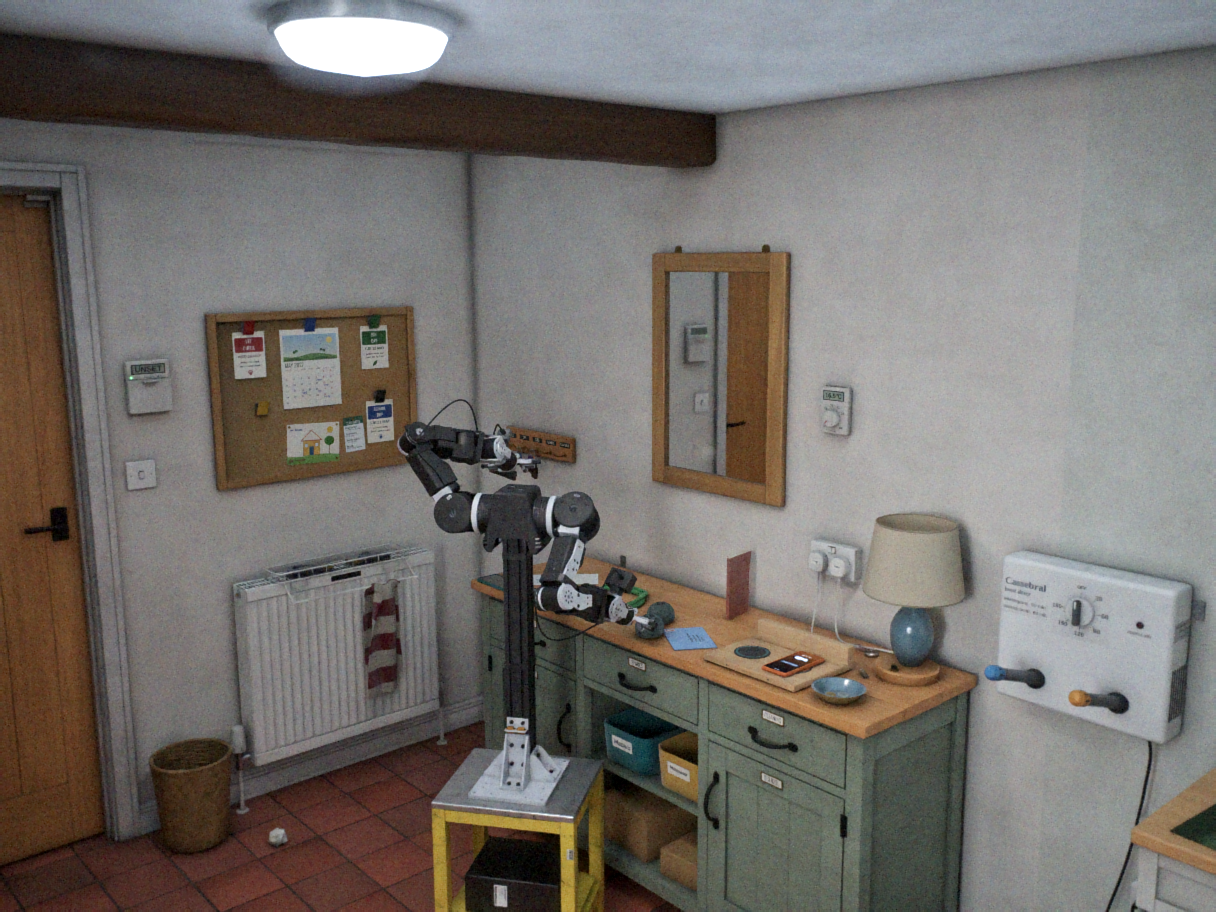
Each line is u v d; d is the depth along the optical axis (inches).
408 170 153.17
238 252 139.00
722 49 84.11
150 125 87.68
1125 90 90.39
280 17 68.26
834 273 113.94
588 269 142.72
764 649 110.78
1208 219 86.89
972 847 109.89
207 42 80.66
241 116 88.82
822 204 114.04
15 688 131.01
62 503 131.74
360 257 150.07
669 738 121.62
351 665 151.20
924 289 106.32
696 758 124.54
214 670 143.98
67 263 125.99
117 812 137.49
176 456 137.16
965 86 100.73
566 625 126.29
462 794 110.36
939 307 105.35
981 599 105.75
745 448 125.41
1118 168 91.51
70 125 124.72
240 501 143.33
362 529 155.61
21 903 125.47
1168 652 89.54
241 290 139.86
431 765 158.07
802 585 122.17
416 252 155.63
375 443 154.50
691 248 128.63
